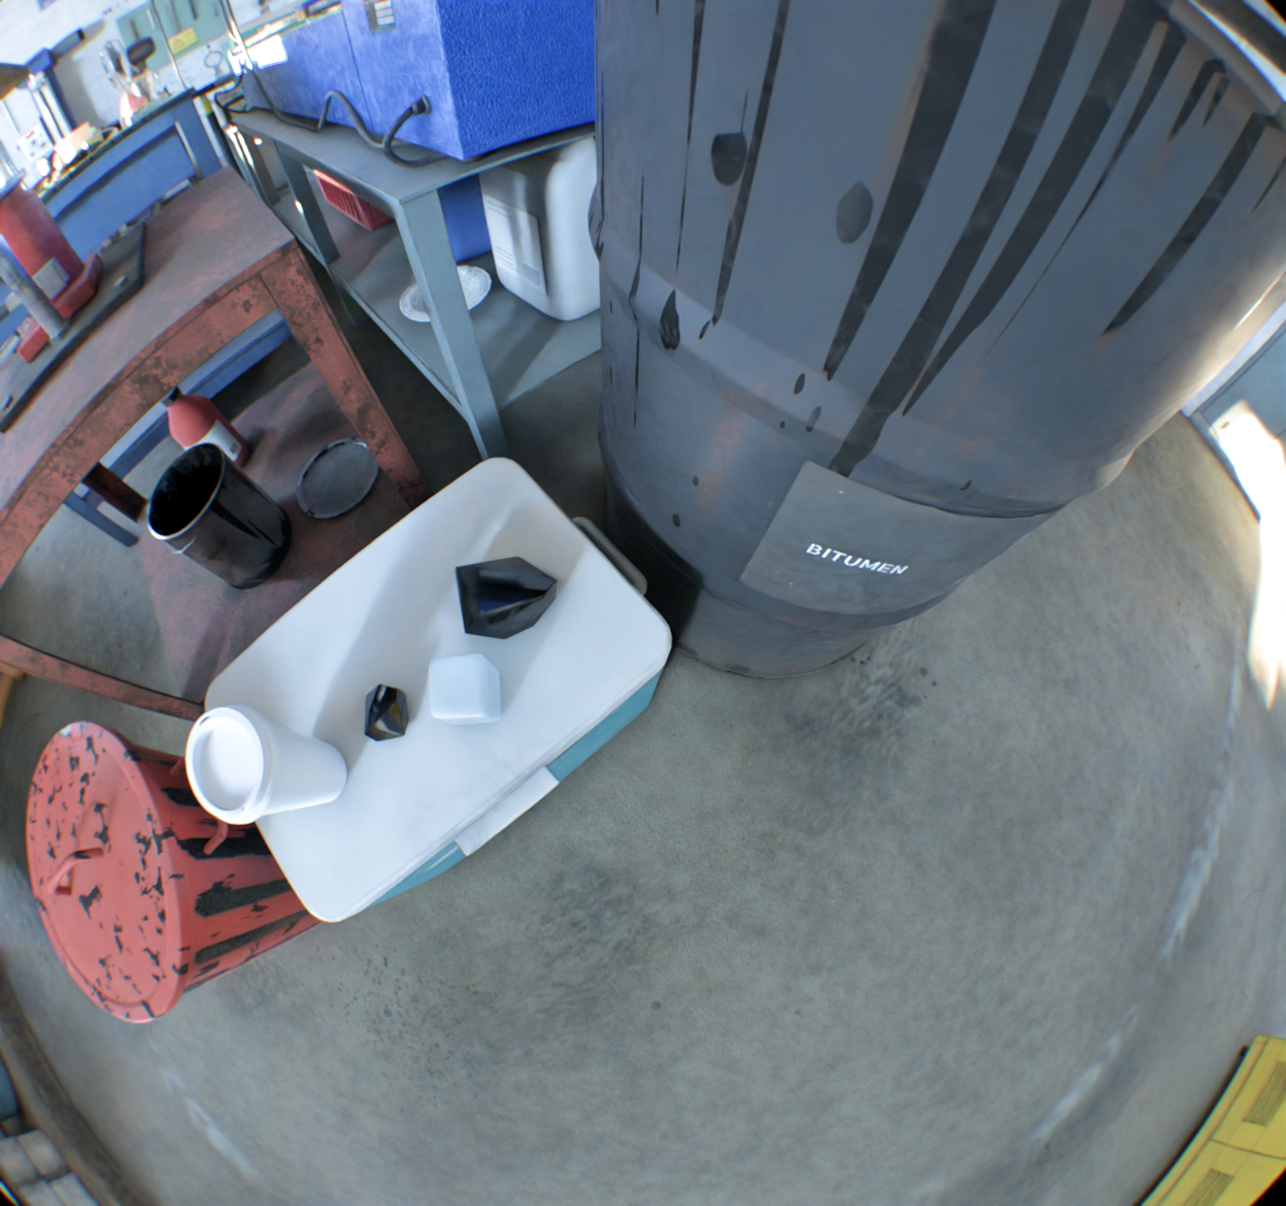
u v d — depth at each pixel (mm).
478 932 656
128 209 419
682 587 624
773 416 295
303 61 377
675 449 410
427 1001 604
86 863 276
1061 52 54
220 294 299
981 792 741
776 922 672
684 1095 555
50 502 266
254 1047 516
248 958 409
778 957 650
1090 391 177
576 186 565
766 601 526
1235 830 642
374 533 759
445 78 268
